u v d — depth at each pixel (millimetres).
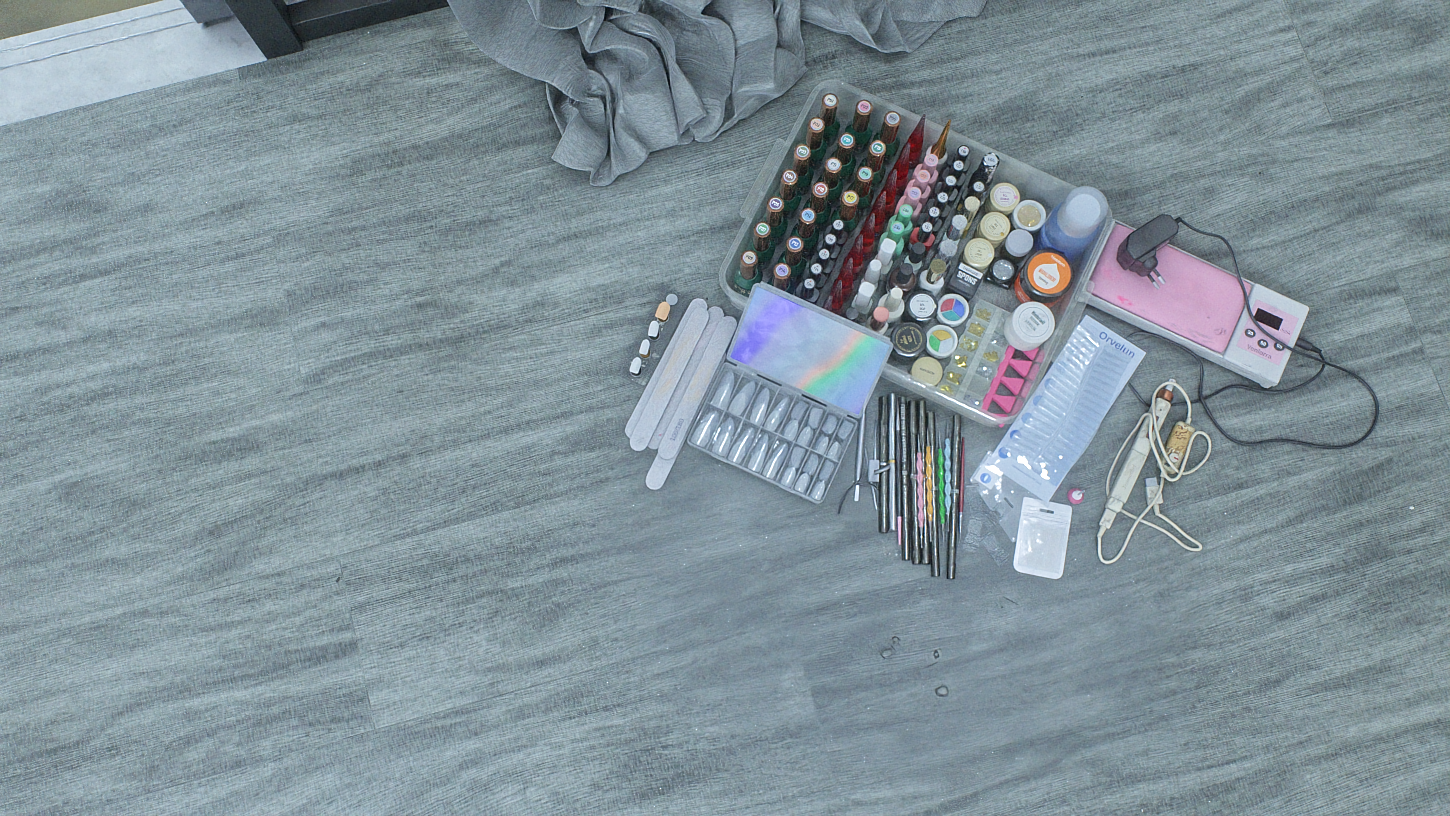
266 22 1472
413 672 1391
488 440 1446
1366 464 1440
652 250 1494
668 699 1385
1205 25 1555
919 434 1440
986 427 1449
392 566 1416
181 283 1485
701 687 1388
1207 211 1504
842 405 1428
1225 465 1440
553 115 1530
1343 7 1560
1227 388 1456
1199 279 1448
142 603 1407
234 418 1451
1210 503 1431
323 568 1415
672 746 1375
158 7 1558
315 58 1546
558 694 1387
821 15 1530
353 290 1483
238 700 1385
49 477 1437
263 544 1421
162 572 1414
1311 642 1399
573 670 1392
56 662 1394
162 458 1441
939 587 1411
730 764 1371
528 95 1535
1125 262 1434
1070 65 1544
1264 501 1432
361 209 1505
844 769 1370
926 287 1447
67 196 1508
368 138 1524
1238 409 1454
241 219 1502
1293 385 1460
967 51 1548
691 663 1394
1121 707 1384
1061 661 1394
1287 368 1464
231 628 1401
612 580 1413
